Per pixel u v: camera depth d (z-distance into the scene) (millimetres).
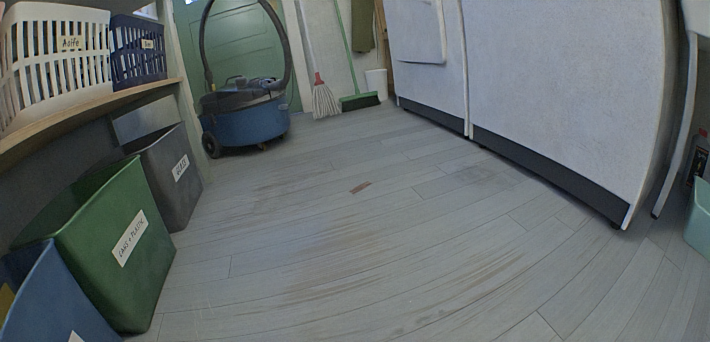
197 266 573
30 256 172
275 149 1296
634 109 285
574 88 436
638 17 196
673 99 286
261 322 417
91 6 415
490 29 646
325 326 401
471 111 883
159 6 692
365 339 367
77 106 281
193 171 915
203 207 858
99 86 376
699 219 168
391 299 435
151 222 533
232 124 1160
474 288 413
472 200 656
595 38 328
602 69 340
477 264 463
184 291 492
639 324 179
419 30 1020
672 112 312
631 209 328
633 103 284
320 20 1716
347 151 1109
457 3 753
